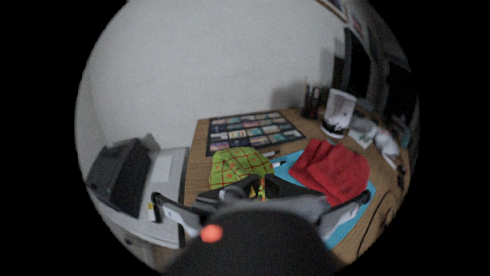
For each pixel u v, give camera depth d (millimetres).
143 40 179
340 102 247
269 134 323
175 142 457
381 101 1136
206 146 278
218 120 404
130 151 222
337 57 440
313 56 413
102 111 189
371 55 488
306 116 413
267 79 430
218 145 283
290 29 321
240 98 444
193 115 422
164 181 287
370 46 393
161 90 324
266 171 195
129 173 183
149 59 239
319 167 170
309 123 380
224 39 302
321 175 155
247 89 432
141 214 139
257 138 308
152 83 294
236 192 56
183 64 307
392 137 195
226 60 349
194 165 221
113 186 85
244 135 321
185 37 253
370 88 785
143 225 108
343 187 125
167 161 374
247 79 409
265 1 227
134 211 119
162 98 341
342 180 141
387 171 102
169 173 324
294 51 385
